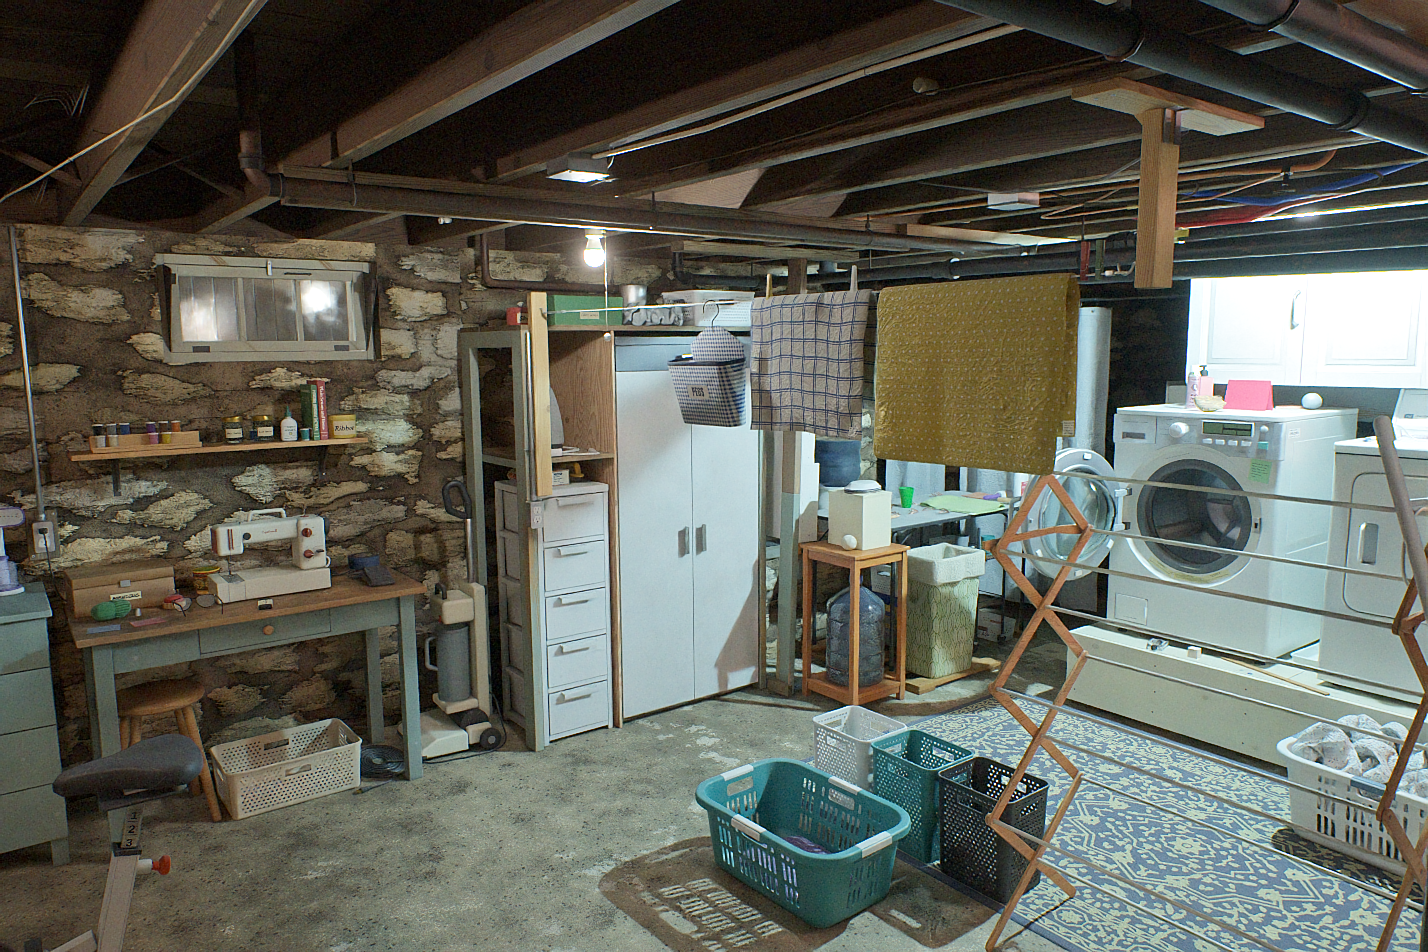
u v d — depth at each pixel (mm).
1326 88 1467
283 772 3463
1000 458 2050
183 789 2128
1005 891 2831
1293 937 2670
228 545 3413
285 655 3932
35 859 3149
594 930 2739
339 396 3969
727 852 3125
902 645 4453
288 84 2484
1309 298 3961
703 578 4374
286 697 3957
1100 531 2672
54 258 3339
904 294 2244
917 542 5985
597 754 3924
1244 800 3469
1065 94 1705
